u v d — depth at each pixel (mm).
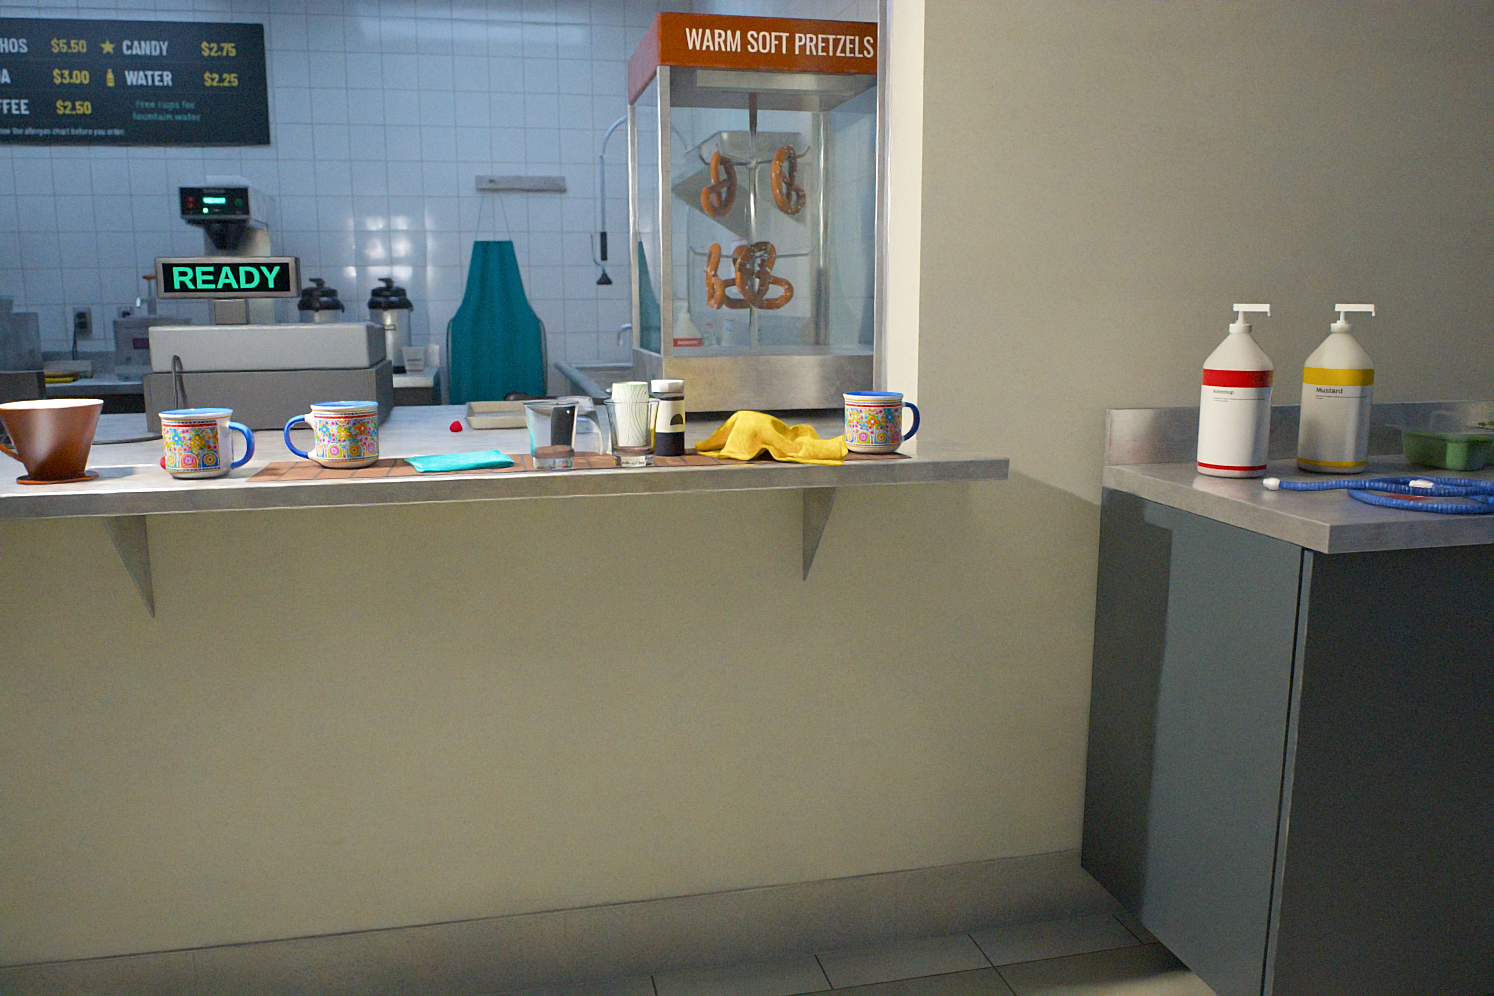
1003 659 2098
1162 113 1985
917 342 1962
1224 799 1738
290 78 4875
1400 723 1614
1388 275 2139
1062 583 2098
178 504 1511
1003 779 2141
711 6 4741
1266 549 1621
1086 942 2139
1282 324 2107
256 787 1843
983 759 2124
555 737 1938
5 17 4581
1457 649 1614
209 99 4801
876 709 2059
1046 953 2105
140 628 1763
